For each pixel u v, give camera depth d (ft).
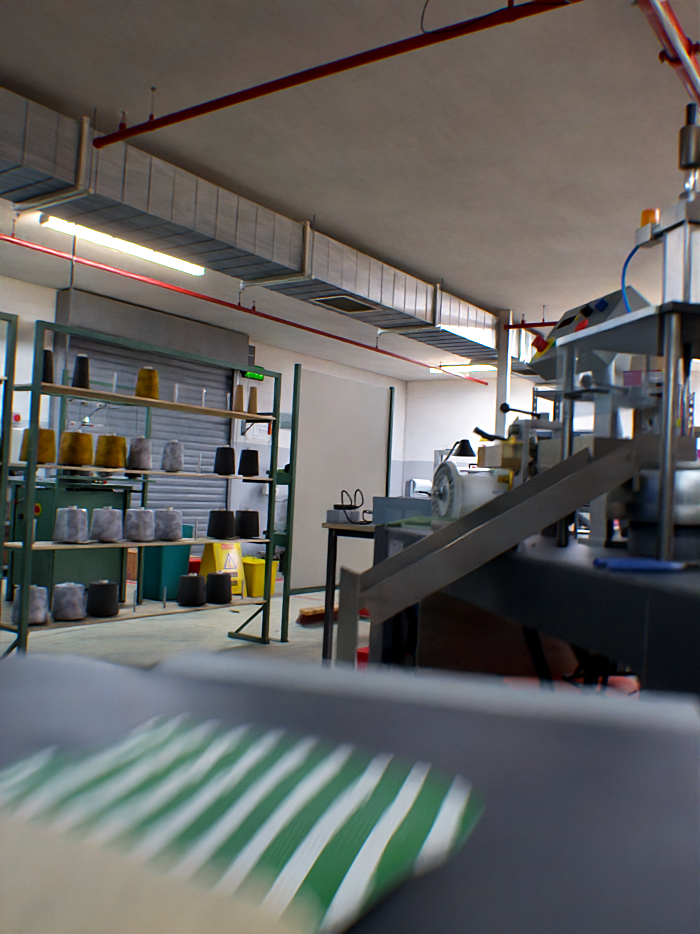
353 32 10.296
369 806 0.694
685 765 1.072
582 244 18.550
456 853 0.781
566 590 3.561
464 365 36.628
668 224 4.689
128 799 0.681
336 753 1.067
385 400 18.325
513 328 25.223
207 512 31.099
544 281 21.943
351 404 17.240
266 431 34.114
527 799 0.931
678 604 2.787
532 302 24.397
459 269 21.219
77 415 26.279
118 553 19.401
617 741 1.172
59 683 1.347
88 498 18.657
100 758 0.765
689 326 4.235
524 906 0.681
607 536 5.038
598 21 9.728
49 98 12.466
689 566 3.426
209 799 0.689
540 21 9.813
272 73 11.455
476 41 10.355
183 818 0.652
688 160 4.633
